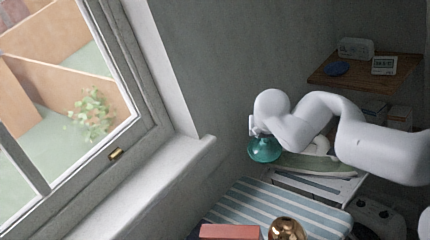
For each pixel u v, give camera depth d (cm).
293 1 136.4
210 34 116.4
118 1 107.6
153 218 121.7
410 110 151.7
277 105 89.9
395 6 136.0
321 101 87.6
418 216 187.2
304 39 146.2
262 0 126.5
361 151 71.7
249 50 129.0
